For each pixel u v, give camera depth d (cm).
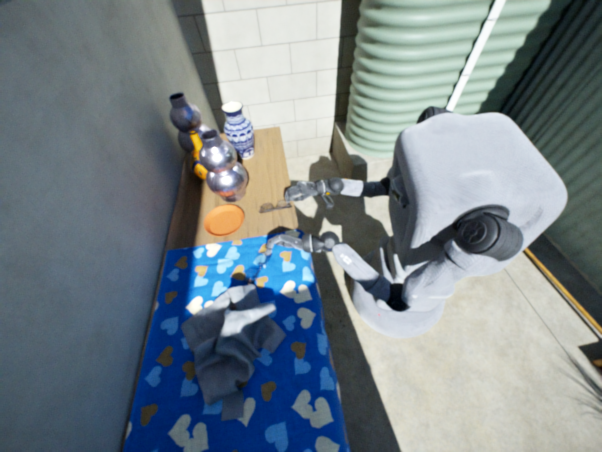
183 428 58.7
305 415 58.9
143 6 106.3
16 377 40.2
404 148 76.5
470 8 119.8
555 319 146.2
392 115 162.2
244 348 65.2
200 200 104.4
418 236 69.8
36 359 43.4
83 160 60.5
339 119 223.8
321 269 173.1
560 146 161.0
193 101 154.2
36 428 41.9
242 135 106.7
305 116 216.0
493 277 163.6
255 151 123.3
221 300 75.7
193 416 59.9
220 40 162.6
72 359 49.9
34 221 46.7
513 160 61.8
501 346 139.0
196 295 78.7
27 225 45.3
